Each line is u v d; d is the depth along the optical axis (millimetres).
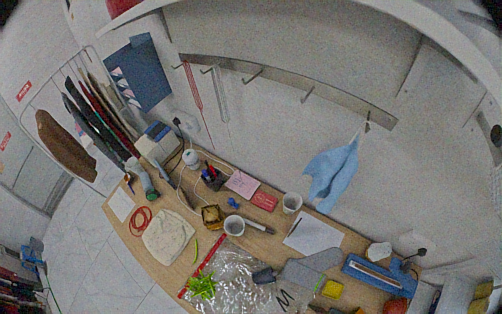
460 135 151
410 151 275
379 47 182
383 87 231
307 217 727
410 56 153
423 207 333
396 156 312
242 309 540
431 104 176
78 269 1145
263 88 419
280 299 553
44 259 1076
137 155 1137
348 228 719
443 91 141
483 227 140
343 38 212
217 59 410
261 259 649
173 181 866
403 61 169
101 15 431
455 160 186
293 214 740
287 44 285
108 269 1211
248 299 562
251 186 807
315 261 617
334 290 542
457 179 199
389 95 233
